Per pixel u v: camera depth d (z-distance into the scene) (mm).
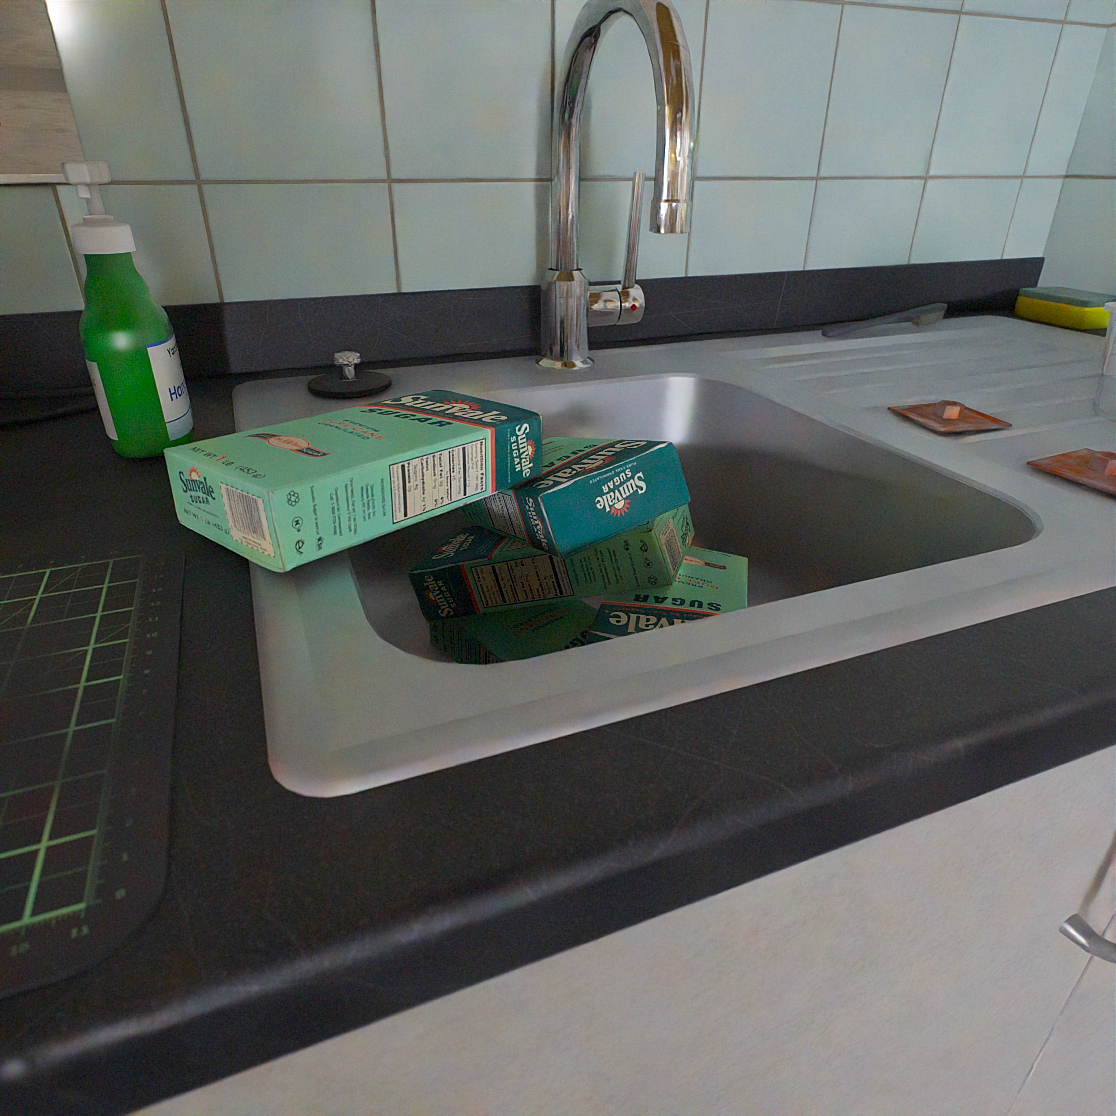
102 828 210
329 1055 228
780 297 830
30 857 201
